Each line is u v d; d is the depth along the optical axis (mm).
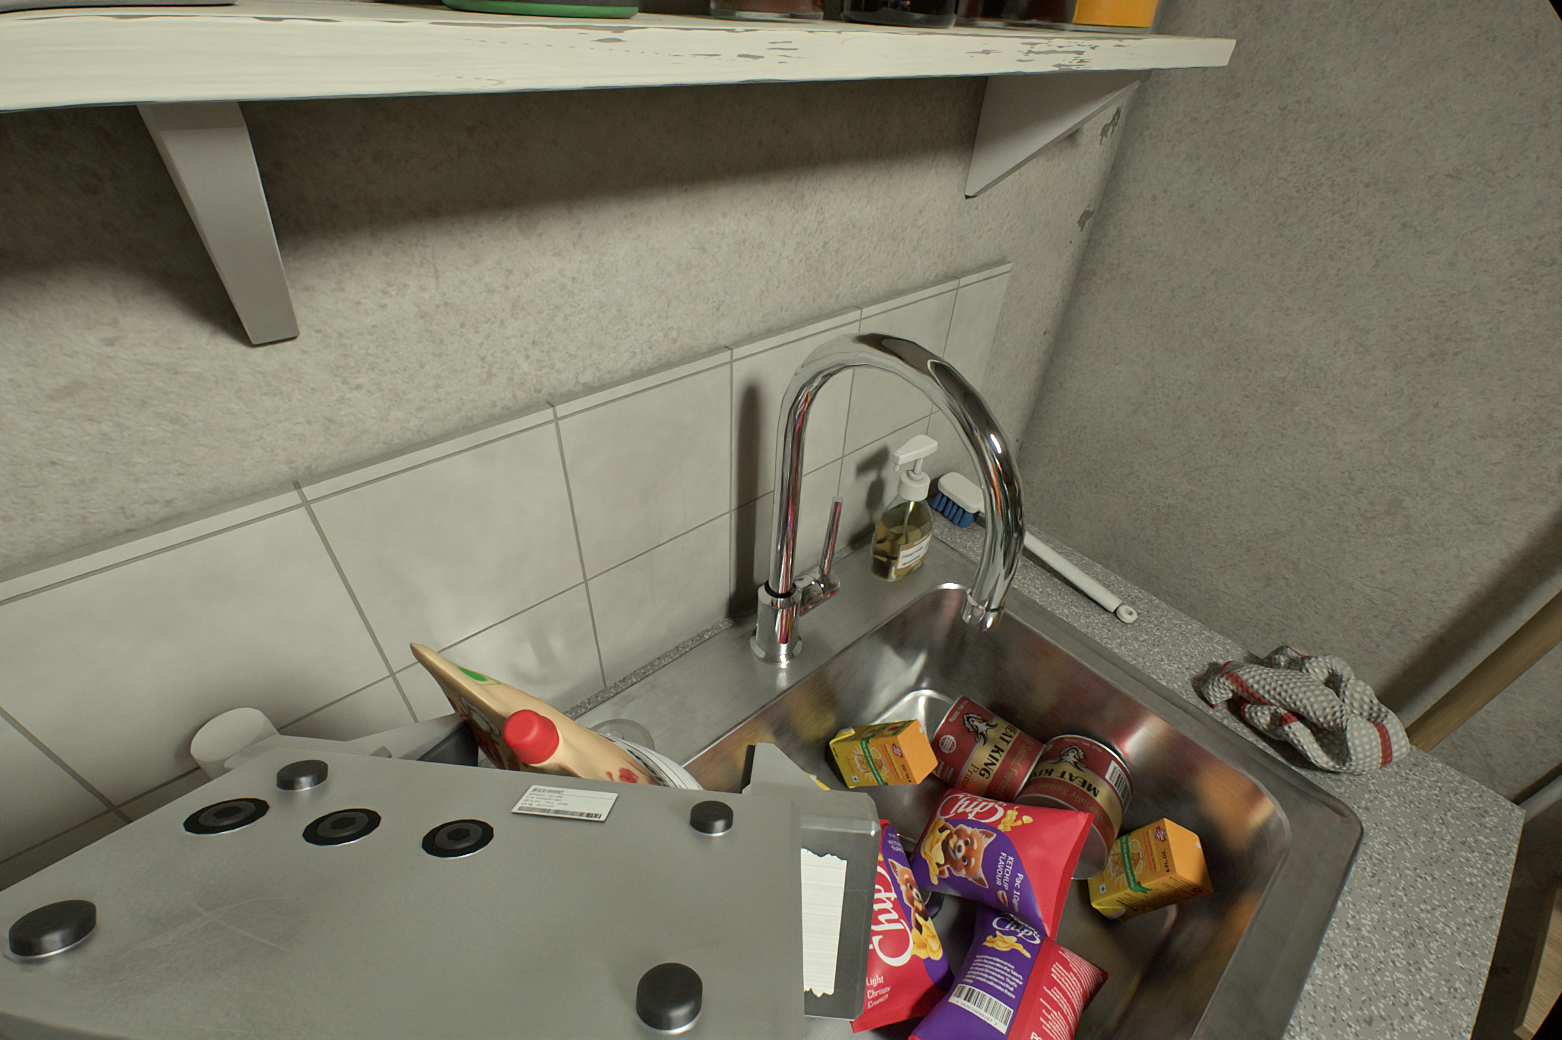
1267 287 709
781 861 82
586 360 438
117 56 148
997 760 663
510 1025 55
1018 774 652
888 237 577
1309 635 808
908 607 715
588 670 586
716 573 642
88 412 286
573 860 79
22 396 270
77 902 63
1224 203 710
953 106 549
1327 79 615
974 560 778
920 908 568
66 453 288
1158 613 720
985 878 568
